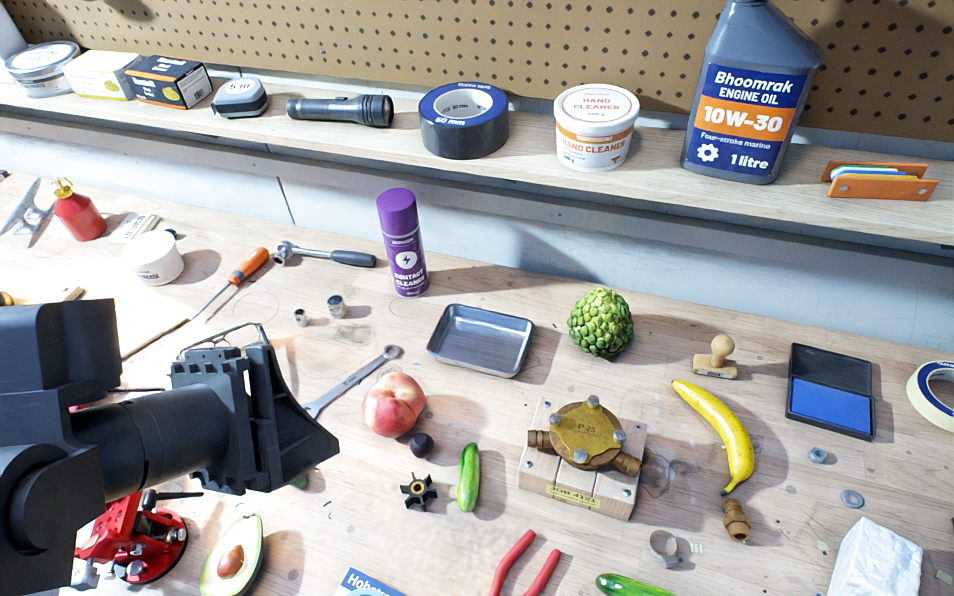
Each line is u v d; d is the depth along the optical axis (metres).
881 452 0.801
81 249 1.233
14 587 0.247
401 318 1.033
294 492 0.823
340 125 0.880
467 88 0.826
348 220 1.187
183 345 1.027
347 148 0.845
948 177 0.695
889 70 0.656
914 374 0.855
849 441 0.815
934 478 0.772
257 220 1.256
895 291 0.876
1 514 0.243
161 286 1.136
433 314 1.034
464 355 0.965
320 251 1.139
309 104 0.874
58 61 0.997
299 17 0.866
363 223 1.178
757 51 0.610
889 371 0.887
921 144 0.721
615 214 0.923
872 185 0.666
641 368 0.924
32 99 1.018
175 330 1.053
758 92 0.634
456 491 0.807
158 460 0.350
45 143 1.361
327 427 0.892
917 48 0.633
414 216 0.948
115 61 0.976
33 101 1.018
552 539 0.753
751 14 0.596
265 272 1.141
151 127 1.192
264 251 1.148
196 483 0.844
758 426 0.841
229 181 1.229
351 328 1.025
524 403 0.895
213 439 0.379
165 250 1.107
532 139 0.816
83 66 0.972
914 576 0.630
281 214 1.248
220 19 0.917
